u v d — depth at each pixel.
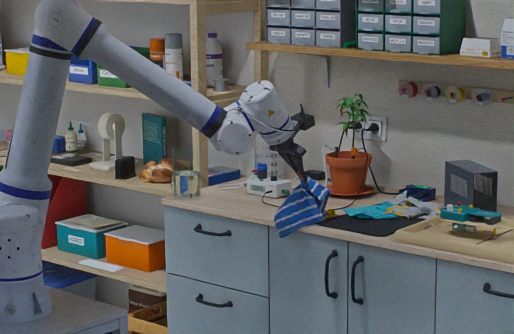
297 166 3.494
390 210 3.595
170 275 3.936
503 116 3.701
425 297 3.286
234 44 4.367
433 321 3.282
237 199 3.871
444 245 3.230
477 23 3.707
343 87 4.085
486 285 3.138
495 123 3.724
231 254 3.740
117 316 3.214
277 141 3.403
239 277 3.734
